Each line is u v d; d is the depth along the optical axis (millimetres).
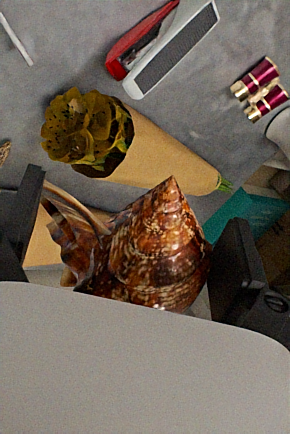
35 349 108
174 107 629
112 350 113
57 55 473
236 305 170
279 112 769
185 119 661
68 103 502
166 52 469
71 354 109
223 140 751
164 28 471
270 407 113
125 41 484
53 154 503
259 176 1127
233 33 572
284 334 157
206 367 118
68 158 485
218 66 607
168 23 472
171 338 123
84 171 563
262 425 108
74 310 122
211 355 122
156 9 488
